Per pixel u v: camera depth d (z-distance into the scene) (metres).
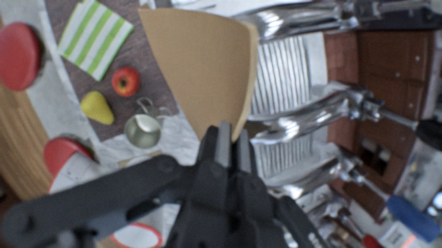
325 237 0.280
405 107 0.969
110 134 0.419
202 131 0.216
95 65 0.348
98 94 0.342
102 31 0.324
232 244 0.051
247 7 0.379
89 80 0.361
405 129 1.007
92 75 0.351
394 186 1.169
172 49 0.187
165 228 0.587
